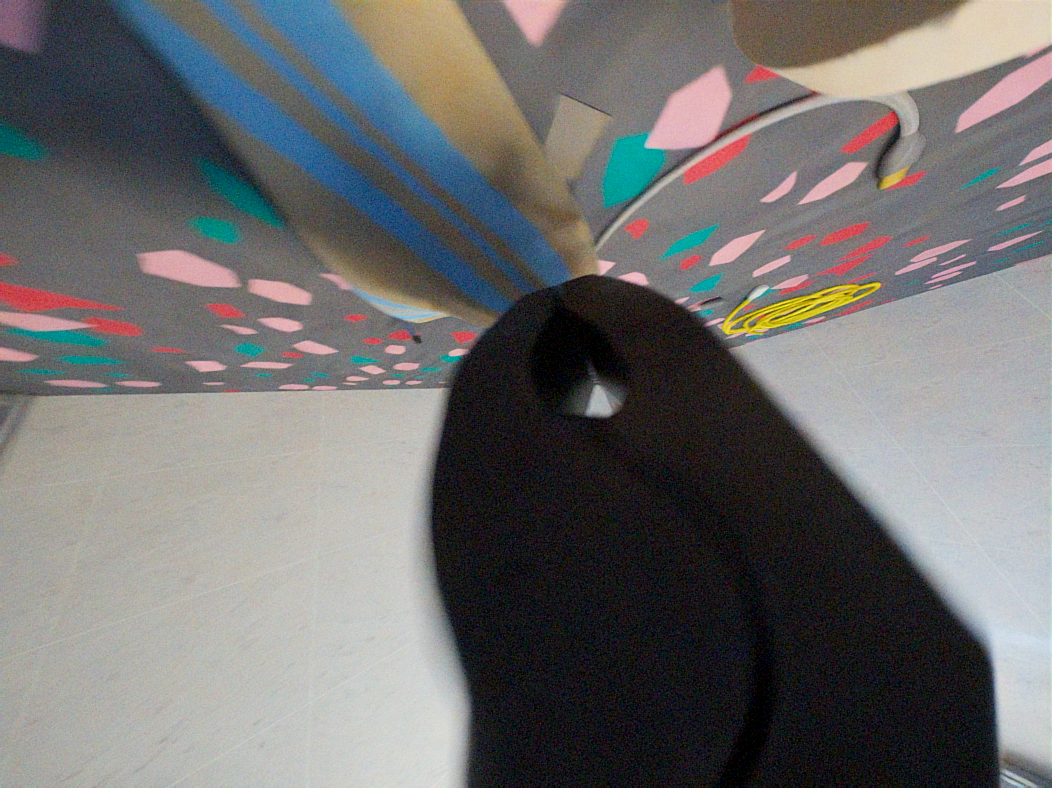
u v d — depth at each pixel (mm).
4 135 79
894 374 412
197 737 236
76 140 83
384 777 283
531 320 71
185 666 248
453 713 334
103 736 215
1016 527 337
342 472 382
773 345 531
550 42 78
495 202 99
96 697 220
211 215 113
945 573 377
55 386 253
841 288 319
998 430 346
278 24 66
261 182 94
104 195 99
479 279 105
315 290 172
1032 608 329
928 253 260
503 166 97
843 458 456
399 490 412
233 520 305
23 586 224
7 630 213
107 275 135
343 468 385
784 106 103
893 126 121
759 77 94
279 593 299
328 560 333
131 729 222
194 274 143
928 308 387
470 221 99
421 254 107
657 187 130
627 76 88
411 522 402
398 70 77
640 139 109
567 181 121
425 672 337
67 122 79
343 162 92
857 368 442
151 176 95
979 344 356
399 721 306
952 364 372
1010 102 118
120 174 93
